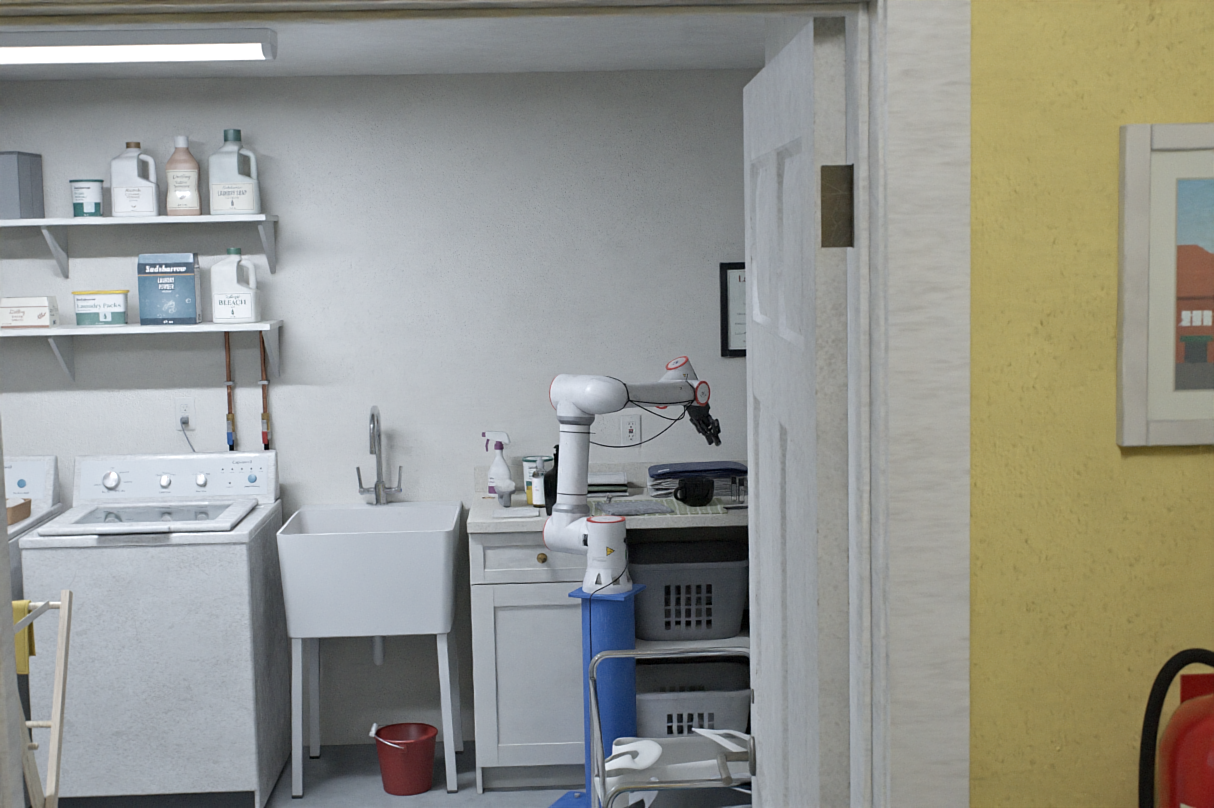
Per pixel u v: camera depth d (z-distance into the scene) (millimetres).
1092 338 1691
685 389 5201
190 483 5660
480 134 5785
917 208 1652
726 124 5817
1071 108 1665
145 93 5722
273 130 5754
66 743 5156
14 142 5721
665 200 5836
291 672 5954
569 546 5012
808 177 1847
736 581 5517
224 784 5191
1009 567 1712
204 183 5762
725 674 5883
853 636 3059
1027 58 1658
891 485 1680
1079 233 1679
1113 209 1678
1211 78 1668
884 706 1721
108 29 4357
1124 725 1735
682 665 5883
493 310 5850
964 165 1650
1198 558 1719
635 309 5871
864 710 1771
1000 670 1723
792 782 2190
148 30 4375
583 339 5874
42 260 5767
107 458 5677
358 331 5838
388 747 5400
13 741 1754
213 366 5829
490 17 1680
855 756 3070
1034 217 1675
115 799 5193
